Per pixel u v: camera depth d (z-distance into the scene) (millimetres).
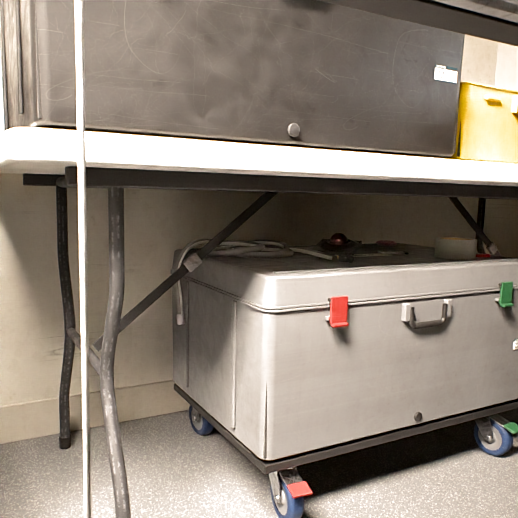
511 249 2102
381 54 958
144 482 1239
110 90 744
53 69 706
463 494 1224
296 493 1042
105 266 1487
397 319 1143
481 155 1191
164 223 1552
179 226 1576
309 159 898
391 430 1186
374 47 949
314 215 1801
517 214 2073
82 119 294
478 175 1100
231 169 833
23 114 813
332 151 921
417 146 1031
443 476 1301
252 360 1043
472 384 1294
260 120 862
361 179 1033
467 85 1140
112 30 734
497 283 1286
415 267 1172
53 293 1430
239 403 1104
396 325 1144
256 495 1198
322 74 905
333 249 1379
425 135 1036
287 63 870
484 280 1263
